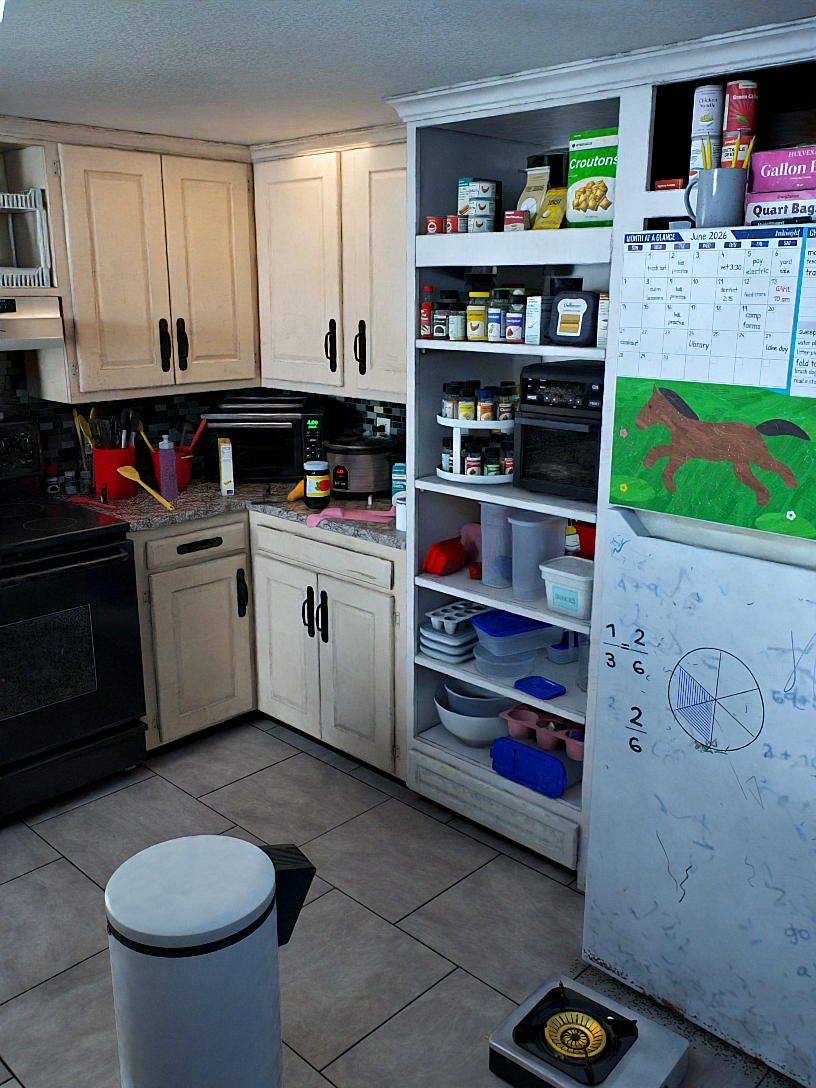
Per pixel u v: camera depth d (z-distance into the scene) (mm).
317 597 3260
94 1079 2065
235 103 2679
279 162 3423
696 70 2012
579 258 2299
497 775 2817
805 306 1690
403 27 1882
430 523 2930
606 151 2270
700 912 2086
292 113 2835
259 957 1713
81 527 2983
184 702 3406
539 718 2815
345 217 3272
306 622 3326
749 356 1776
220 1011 1672
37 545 2855
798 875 1907
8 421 3325
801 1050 1978
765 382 1765
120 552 3015
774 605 1836
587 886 2298
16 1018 2236
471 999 2291
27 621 2863
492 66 2220
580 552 2845
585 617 2525
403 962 2415
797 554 1834
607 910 2269
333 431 3993
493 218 2548
